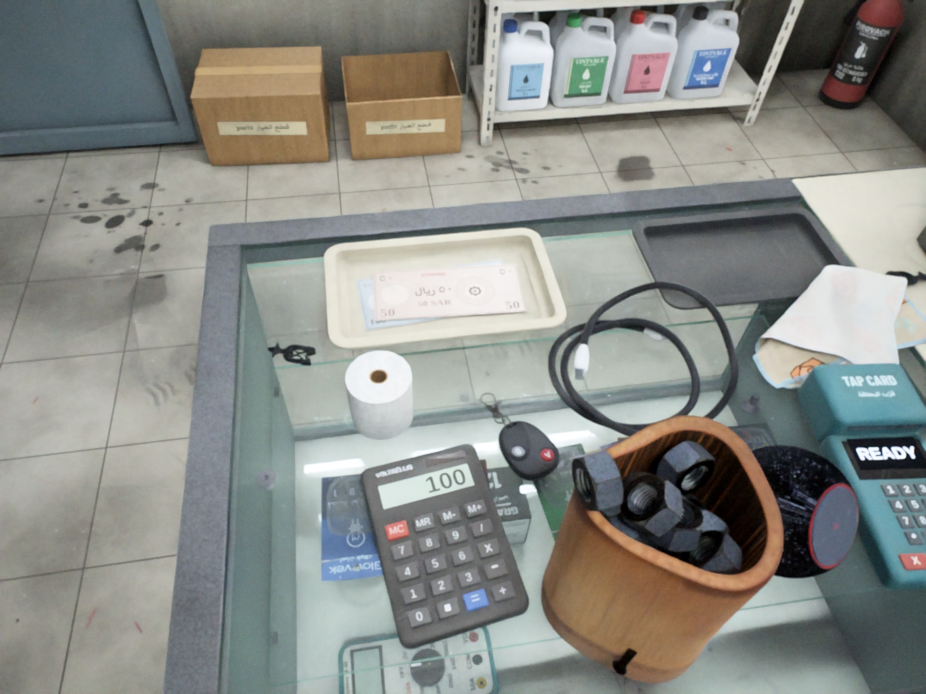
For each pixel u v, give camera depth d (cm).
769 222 81.2
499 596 52.2
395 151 244.2
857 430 60.2
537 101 243.5
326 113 245.4
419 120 236.4
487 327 68.5
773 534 38.8
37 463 166.1
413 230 80.1
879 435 60.8
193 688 49.0
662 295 72.1
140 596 147.1
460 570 53.5
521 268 76.1
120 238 215.9
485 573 53.3
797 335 69.1
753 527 41.3
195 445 61.2
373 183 236.8
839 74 266.0
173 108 236.0
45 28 213.0
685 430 43.1
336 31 247.5
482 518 56.0
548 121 263.3
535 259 75.6
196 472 59.6
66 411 175.5
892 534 55.0
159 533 155.9
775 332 69.1
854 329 71.4
